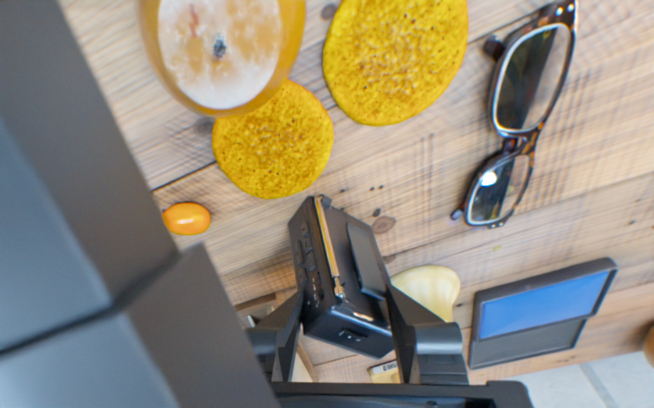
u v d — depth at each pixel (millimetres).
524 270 353
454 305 391
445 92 234
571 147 262
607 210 303
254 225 311
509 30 210
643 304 392
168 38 159
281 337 206
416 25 201
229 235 319
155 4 152
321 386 178
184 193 288
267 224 310
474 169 274
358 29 202
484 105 240
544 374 501
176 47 162
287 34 161
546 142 259
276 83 178
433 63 215
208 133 253
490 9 203
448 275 348
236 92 176
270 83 175
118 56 218
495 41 207
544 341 437
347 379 506
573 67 224
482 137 256
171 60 165
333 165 271
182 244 326
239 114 191
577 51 218
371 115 236
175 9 152
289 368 231
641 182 284
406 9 195
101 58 219
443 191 288
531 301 367
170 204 295
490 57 214
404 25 200
